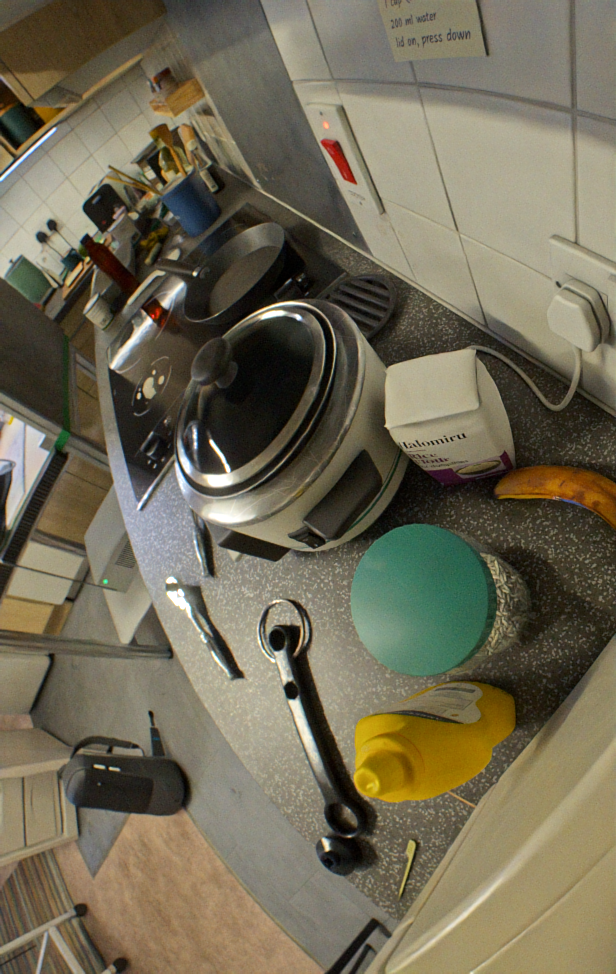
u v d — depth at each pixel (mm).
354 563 372
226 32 246
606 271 261
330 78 253
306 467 252
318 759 270
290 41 226
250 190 723
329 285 531
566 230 265
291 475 249
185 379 467
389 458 341
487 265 370
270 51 250
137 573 920
